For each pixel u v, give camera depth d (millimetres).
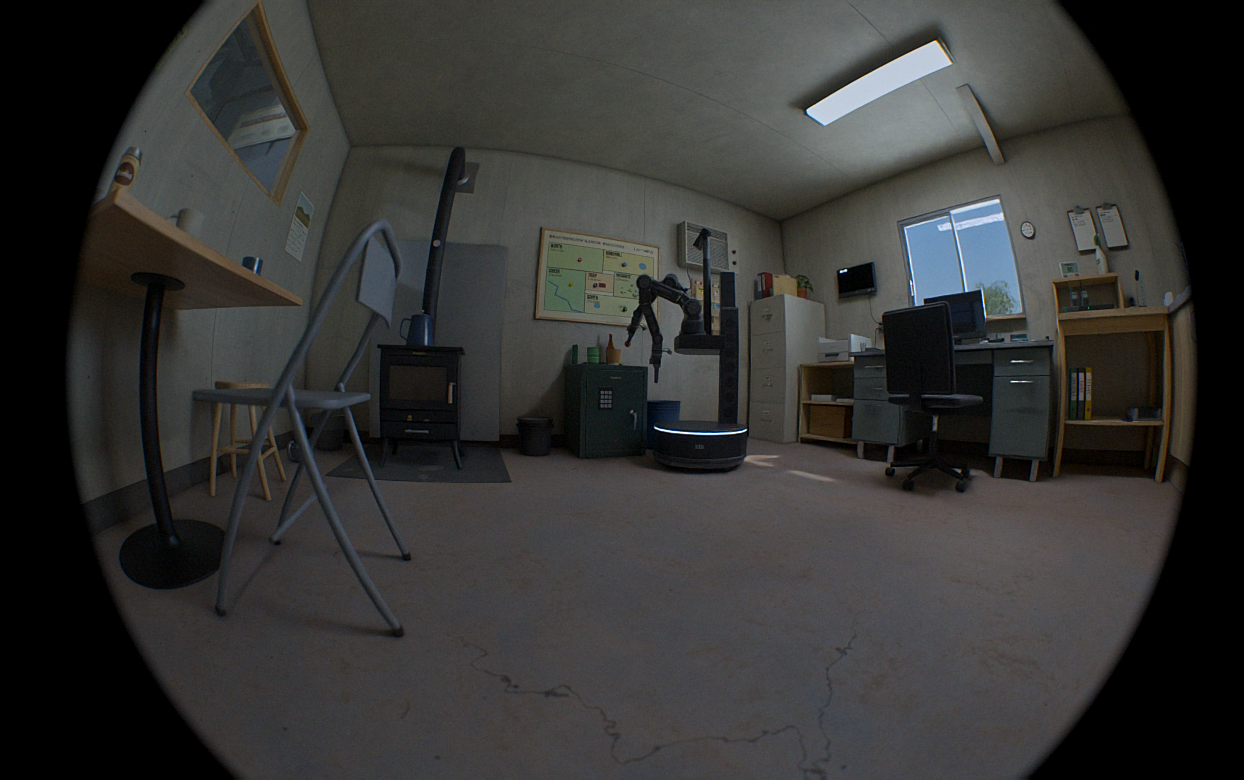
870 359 2113
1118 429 578
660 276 3123
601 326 2899
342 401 508
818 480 1731
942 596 510
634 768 261
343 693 259
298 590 457
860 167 2376
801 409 2989
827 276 3225
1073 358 1004
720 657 511
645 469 2112
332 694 244
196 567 270
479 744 268
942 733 161
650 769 259
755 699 385
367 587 447
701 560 940
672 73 1710
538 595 726
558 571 857
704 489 1686
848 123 1866
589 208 2864
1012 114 917
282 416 1556
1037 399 987
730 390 2135
